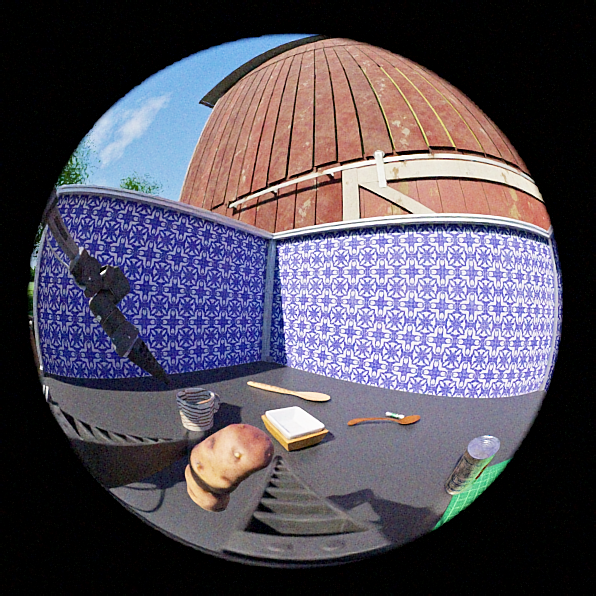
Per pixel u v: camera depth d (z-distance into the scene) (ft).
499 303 1.662
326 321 3.074
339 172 5.056
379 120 4.197
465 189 3.004
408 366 2.344
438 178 3.368
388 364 2.502
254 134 7.359
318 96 5.436
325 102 5.251
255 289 3.528
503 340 1.588
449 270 2.095
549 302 0.955
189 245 2.572
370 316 2.692
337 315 2.976
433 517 0.328
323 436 1.334
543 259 1.032
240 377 2.697
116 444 0.169
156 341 2.261
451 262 2.078
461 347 1.956
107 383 1.563
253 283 3.488
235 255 3.178
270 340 3.693
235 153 8.043
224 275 3.046
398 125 3.863
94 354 1.572
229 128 8.905
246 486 0.834
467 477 0.451
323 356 3.070
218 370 2.867
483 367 1.734
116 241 1.777
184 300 2.569
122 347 1.008
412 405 1.898
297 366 3.332
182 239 2.482
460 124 2.626
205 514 0.521
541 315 1.113
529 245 1.254
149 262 2.157
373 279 2.689
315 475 0.981
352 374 2.785
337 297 2.990
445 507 0.364
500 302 1.653
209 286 2.859
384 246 2.607
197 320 2.728
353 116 4.675
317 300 3.180
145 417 1.272
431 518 0.329
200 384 2.257
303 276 3.348
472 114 1.994
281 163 6.231
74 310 1.365
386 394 2.273
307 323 3.264
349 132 4.788
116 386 1.591
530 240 1.222
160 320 2.308
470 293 1.924
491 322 1.726
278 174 6.268
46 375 0.678
